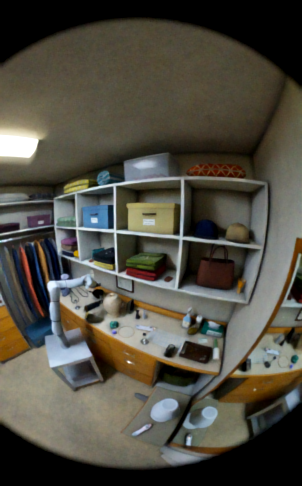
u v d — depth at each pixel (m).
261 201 0.571
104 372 1.257
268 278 0.469
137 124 0.578
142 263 1.010
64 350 0.947
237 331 0.682
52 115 0.376
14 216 1.454
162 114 0.474
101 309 1.410
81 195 1.270
